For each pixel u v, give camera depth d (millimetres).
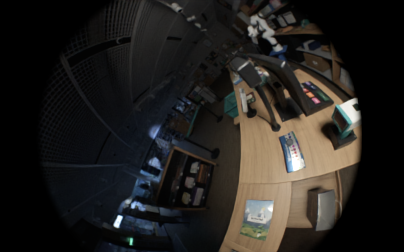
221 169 1642
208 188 1474
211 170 1680
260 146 384
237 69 132
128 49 694
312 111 119
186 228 1248
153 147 8506
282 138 263
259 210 197
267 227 111
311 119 133
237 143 1618
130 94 2178
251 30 295
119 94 1585
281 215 107
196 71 6217
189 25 1286
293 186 252
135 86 2177
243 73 133
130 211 883
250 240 113
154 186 3887
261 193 250
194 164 1505
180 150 1364
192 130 4488
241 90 441
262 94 216
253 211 216
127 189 3853
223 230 722
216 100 3620
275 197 182
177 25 994
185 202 1095
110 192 2319
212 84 6530
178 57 3596
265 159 325
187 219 1450
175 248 825
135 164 6803
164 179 1212
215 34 2773
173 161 1421
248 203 263
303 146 160
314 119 117
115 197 2230
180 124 4079
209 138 2695
